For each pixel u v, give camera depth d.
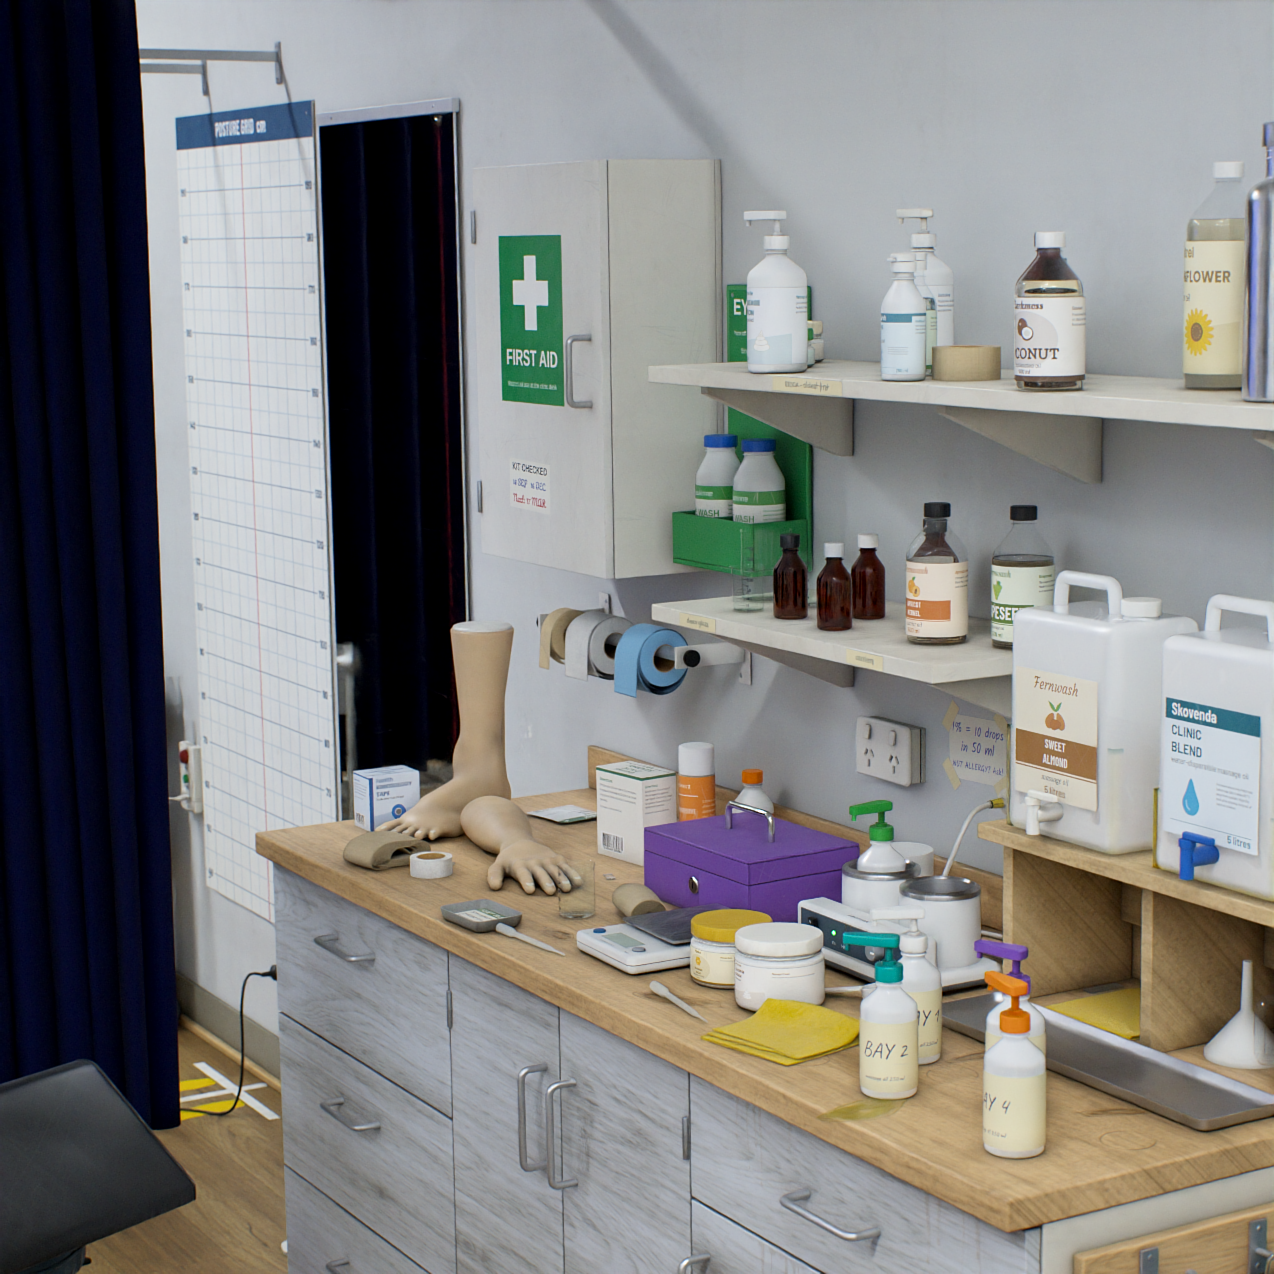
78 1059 3.644
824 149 3.600
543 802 4.209
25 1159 3.422
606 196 3.739
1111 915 3.139
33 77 3.737
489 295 4.052
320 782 5.318
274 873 4.040
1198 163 2.968
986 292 3.321
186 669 5.950
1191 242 2.781
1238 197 2.918
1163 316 3.041
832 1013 2.968
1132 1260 2.521
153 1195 3.476
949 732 3.471
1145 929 2.859
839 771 3.704
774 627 3.329
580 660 4.013
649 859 3.588
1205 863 2.709
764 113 3.719
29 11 3.723
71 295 3.861
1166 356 3.043
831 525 3.667
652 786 3.762
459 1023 3.512
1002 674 3.070
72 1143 3.483
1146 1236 2.541
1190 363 2.799
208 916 5.970
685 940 3.241
